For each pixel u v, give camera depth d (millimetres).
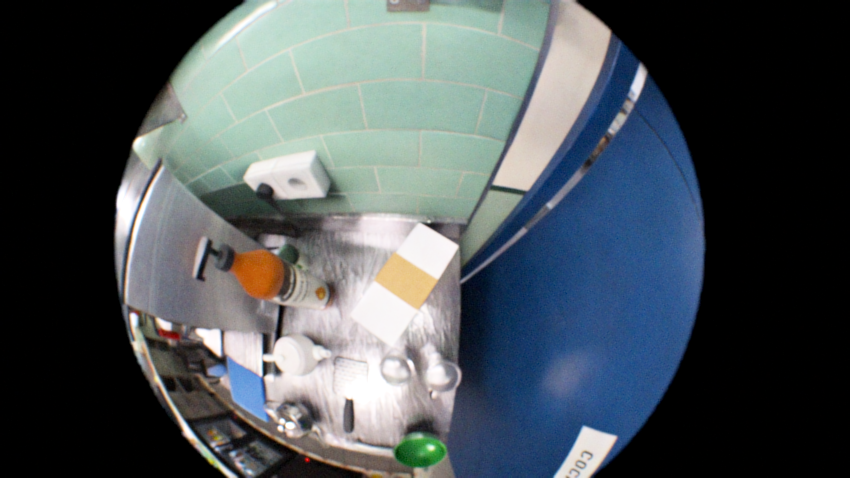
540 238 334
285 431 198
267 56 81
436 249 357
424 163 278
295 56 98
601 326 136
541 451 105
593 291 170
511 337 390
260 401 278
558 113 142
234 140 188
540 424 159
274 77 115
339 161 278
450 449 483
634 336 71
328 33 82
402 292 326
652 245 68
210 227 187
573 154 176
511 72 117
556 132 171
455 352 377
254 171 245
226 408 679
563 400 145
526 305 357
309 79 135
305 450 695
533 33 57
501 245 507
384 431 292
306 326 397
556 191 259
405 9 63
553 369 206
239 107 134
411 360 305
